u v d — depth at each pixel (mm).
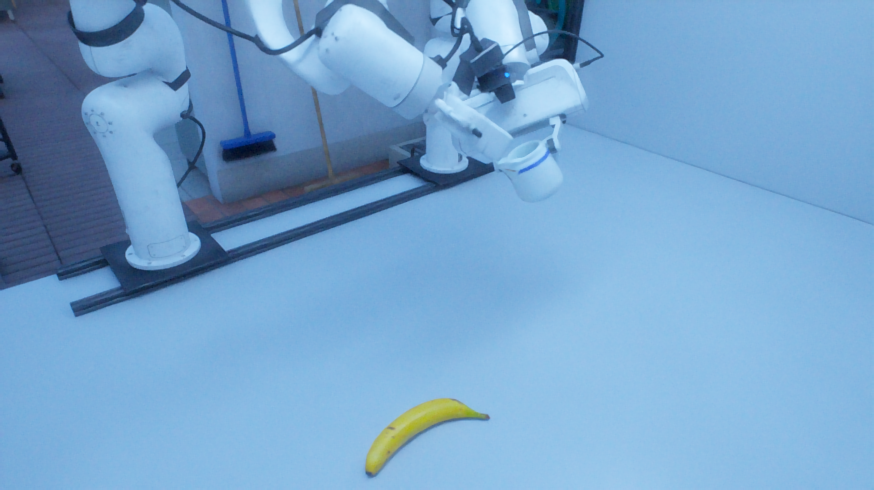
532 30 825
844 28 1168
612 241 1149
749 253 1121
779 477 674
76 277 994
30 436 699
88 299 910
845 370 837
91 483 645
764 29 1278
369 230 1164
